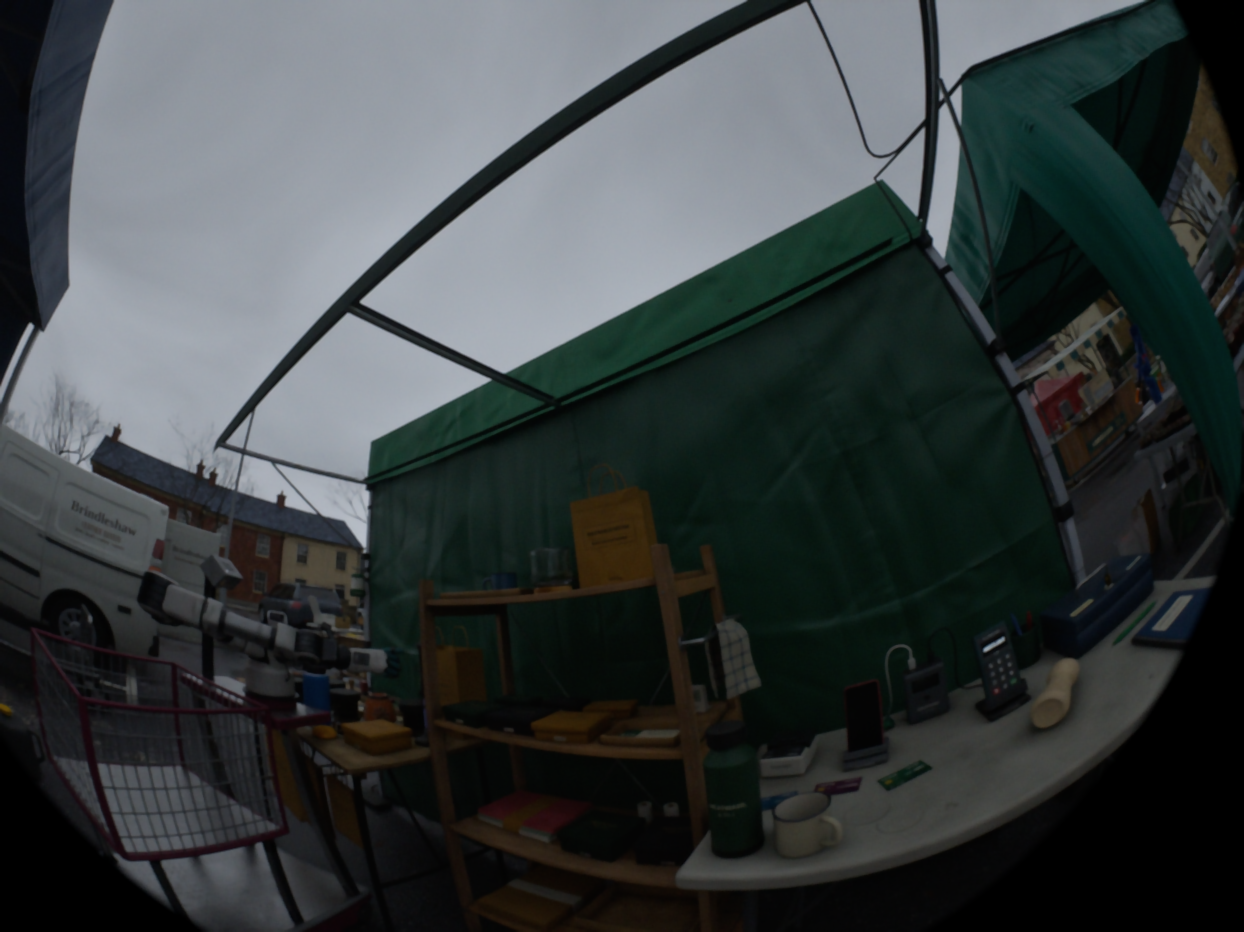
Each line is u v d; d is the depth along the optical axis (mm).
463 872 440
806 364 1124
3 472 979
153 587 470
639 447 1339
